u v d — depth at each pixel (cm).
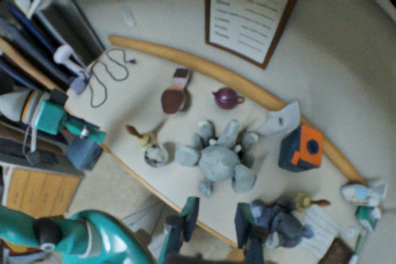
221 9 25.4
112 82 58.8
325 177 44.6
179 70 51.7
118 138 52.1
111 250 38.3
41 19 21.1
